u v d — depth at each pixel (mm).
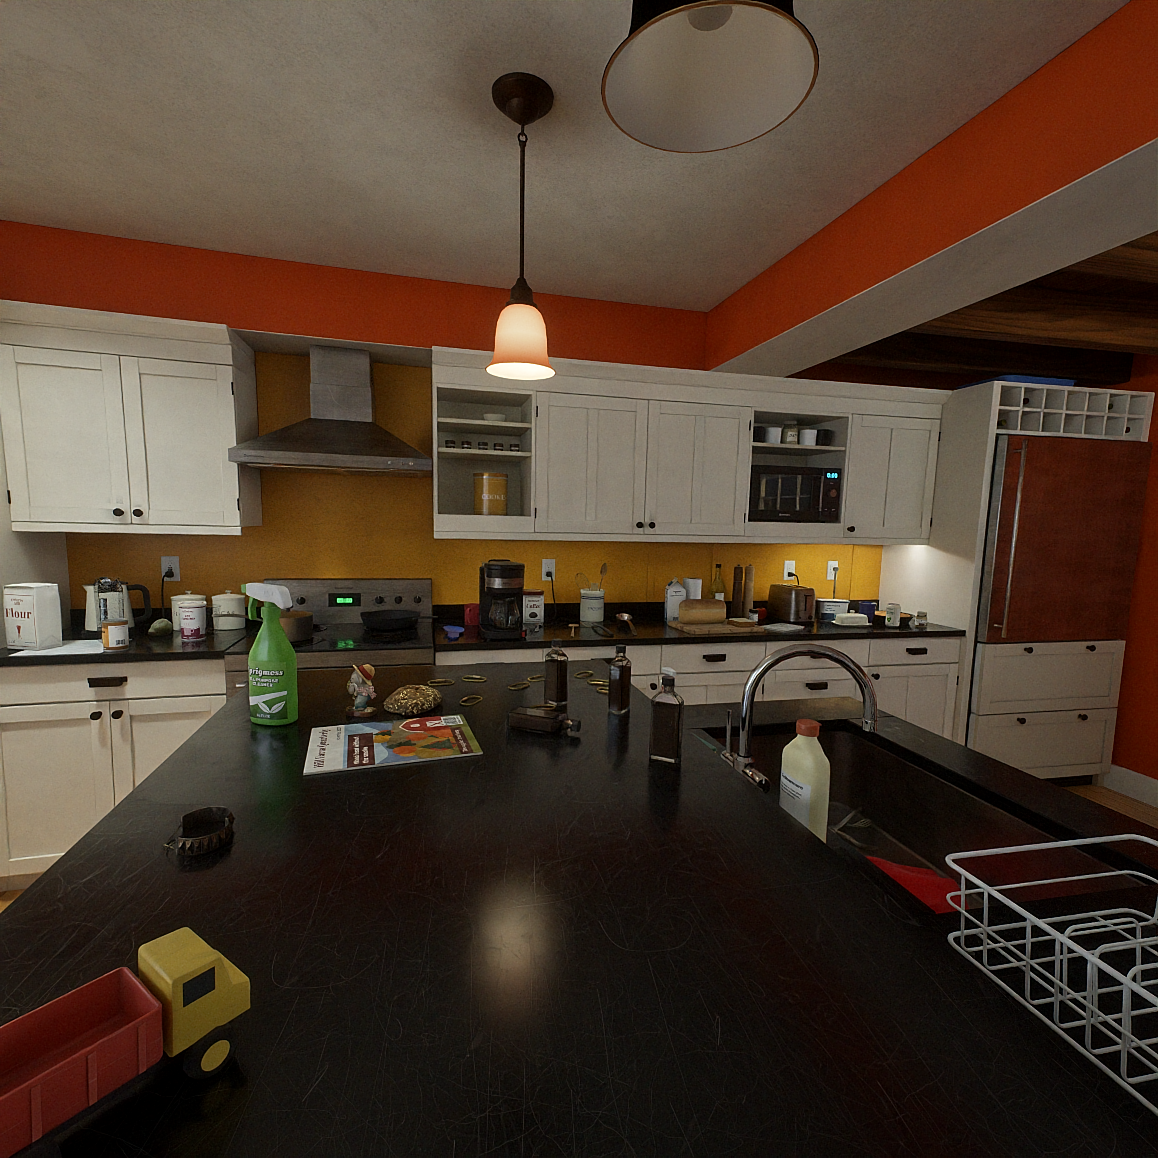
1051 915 872
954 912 868
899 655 3152
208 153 1793
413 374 2992
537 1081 449
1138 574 3388
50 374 2364
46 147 1812
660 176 1825
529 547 3233
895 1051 484
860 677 1130
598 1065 462
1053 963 778
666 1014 510
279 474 2899
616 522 2969
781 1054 477
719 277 2553
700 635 2872
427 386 3014
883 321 2197
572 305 2808
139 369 2420
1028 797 1243
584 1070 458
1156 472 3311
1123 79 1243
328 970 551
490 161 1772
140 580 2812
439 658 2573
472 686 1454
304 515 2946
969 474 3188
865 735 1623
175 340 2437
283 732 1129
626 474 2965
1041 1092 457
